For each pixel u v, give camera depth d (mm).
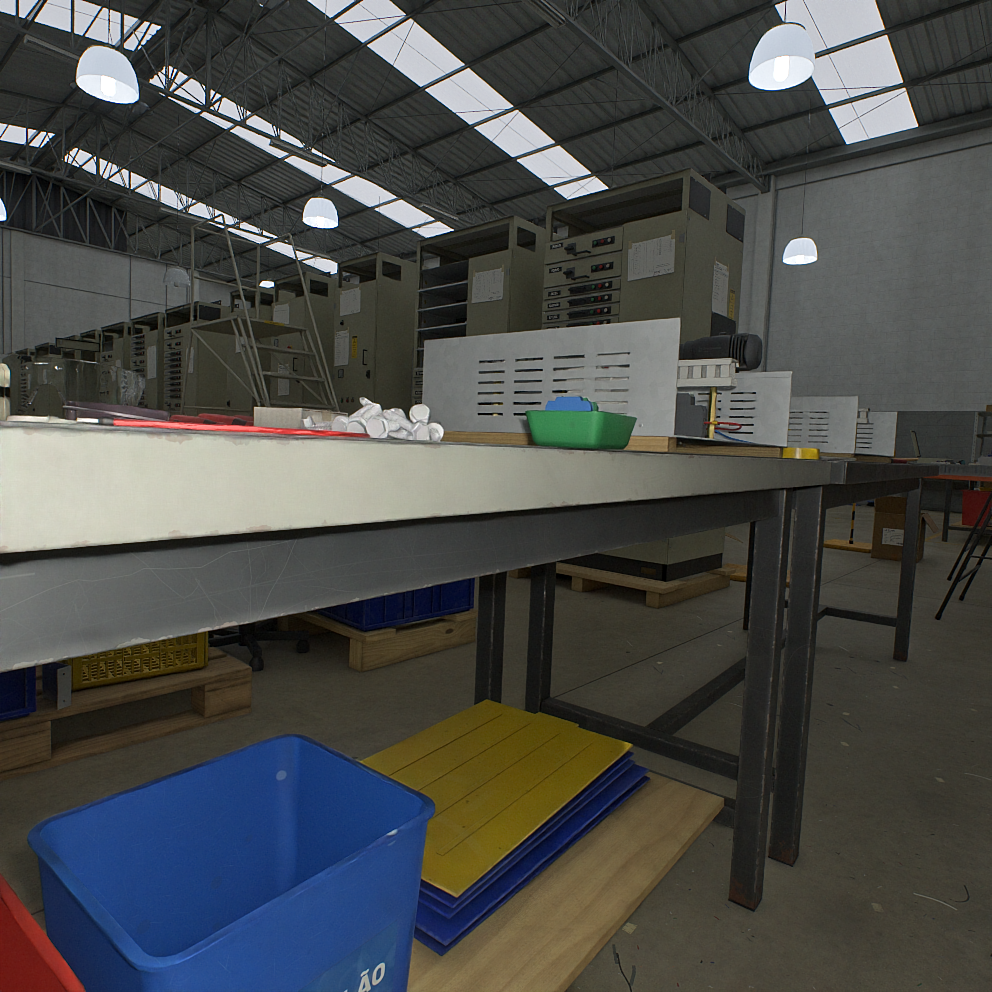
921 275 12349
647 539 755
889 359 12744
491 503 427
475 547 511
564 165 15146
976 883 1332
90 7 11403
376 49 12113
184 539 330
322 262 23714
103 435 242
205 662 1977
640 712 2156
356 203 18601
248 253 23882
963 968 1103
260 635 2582
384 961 606
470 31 11290
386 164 16176
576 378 810
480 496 417
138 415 379
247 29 11834
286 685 2263
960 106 11465
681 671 2581
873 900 1270
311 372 6286
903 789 1710
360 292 5580
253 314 6812
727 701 2283
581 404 630
